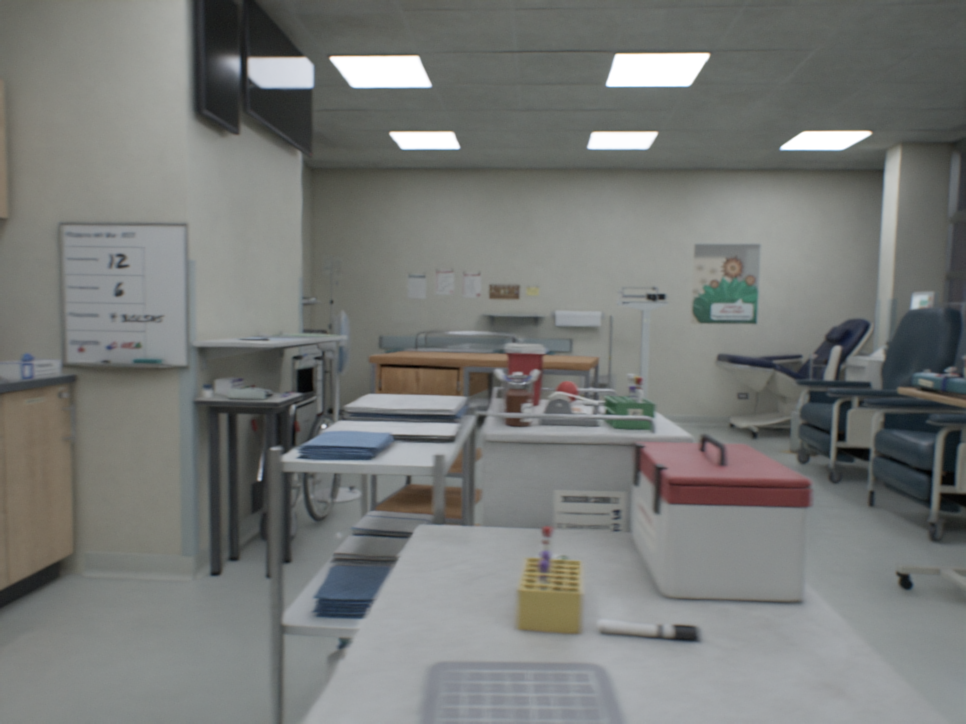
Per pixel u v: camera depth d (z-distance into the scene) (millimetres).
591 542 1330
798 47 4125
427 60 4438
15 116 2942
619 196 7589
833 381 5601
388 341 7859
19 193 2966
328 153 7089
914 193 6272
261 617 2665
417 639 922
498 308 7771
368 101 5320
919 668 2360
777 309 7562
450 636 932
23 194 2965
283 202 4010
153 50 2881
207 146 3079
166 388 2985
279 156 3933
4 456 2614
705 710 766
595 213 7620
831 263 7487
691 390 7691
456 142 6492
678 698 789
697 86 4845
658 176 7545
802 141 6243
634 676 836
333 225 7830
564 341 7722
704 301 7608
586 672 837
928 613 2808
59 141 2937
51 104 2928
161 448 3007
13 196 2969
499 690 793
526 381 1615
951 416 3614
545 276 7709
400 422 1923
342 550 1867
